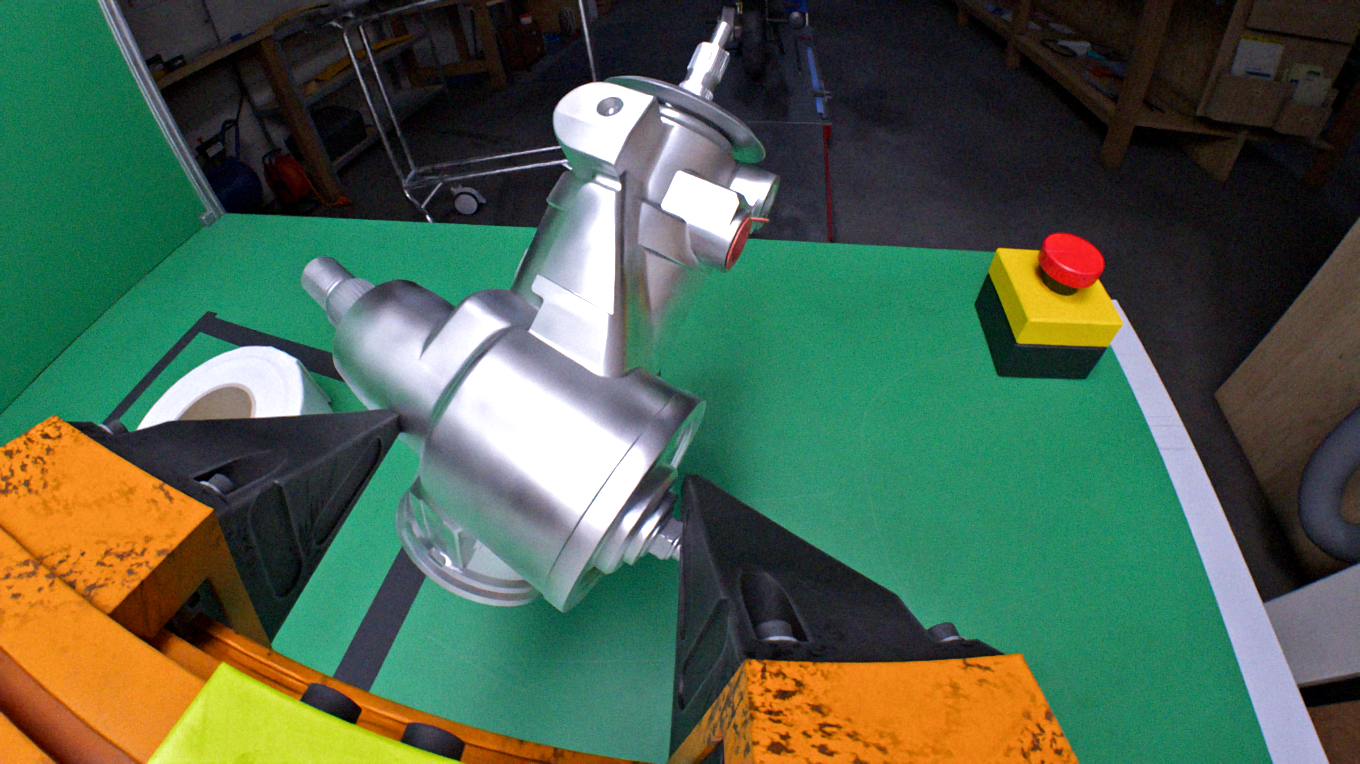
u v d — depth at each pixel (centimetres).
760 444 26.1
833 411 26.6
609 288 11.3
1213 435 60.2
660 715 16.0
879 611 5.6
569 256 11.9
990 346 26.5
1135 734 8.9
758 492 23.8
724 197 12.2
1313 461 31.1
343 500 9.3
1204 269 91.8
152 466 6.0
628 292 11.5
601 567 9.5
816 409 27.0
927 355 27.8
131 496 5.1
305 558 7.7
